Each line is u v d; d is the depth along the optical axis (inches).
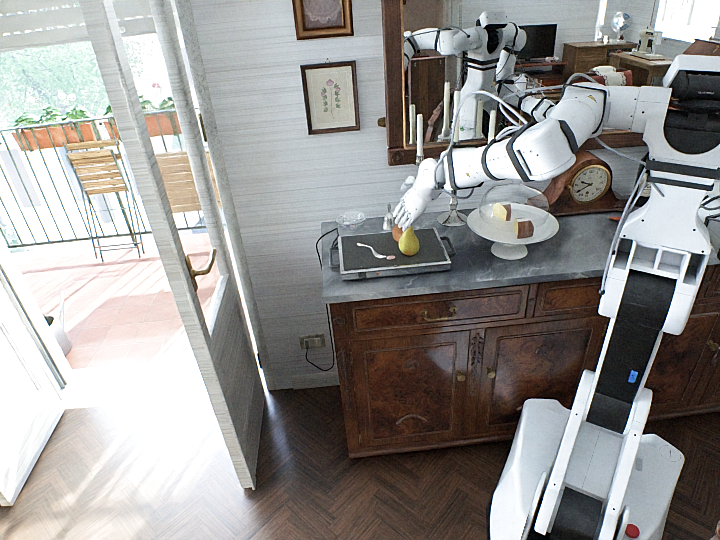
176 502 74.92
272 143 68.38
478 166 41.13
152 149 46.62
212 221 70.39
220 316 67.64
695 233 40.65
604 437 56.88
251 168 70.12
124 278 135.09
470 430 76.00
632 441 52.13
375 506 72.54
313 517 71.63
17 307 86.77
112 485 78.05
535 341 66.42
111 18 39.44
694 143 38.42
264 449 82.82
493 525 62.80
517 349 66.96
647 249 45.08
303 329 87.13
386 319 62.14
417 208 52.46
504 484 62.63
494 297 61.62
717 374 74.10
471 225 62.73
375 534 68.78
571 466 57.14
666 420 81.79
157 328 114.21
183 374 100.11
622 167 74.66
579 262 60.90
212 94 64.05
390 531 69.02
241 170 70.16
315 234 76.87
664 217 41.56
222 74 62.78
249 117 66.13
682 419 81.65
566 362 69.22
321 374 93.19
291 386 94.68
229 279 75.02
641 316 45.07
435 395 70.65
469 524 69.07
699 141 38.17
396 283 59.58
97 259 145.90
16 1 61.06
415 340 64.69
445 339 65.04
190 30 59.57
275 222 75.15
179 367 102.03
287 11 59.37
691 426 80.23
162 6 54.92
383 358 65.79
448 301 61.36
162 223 50.08
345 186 72.84
